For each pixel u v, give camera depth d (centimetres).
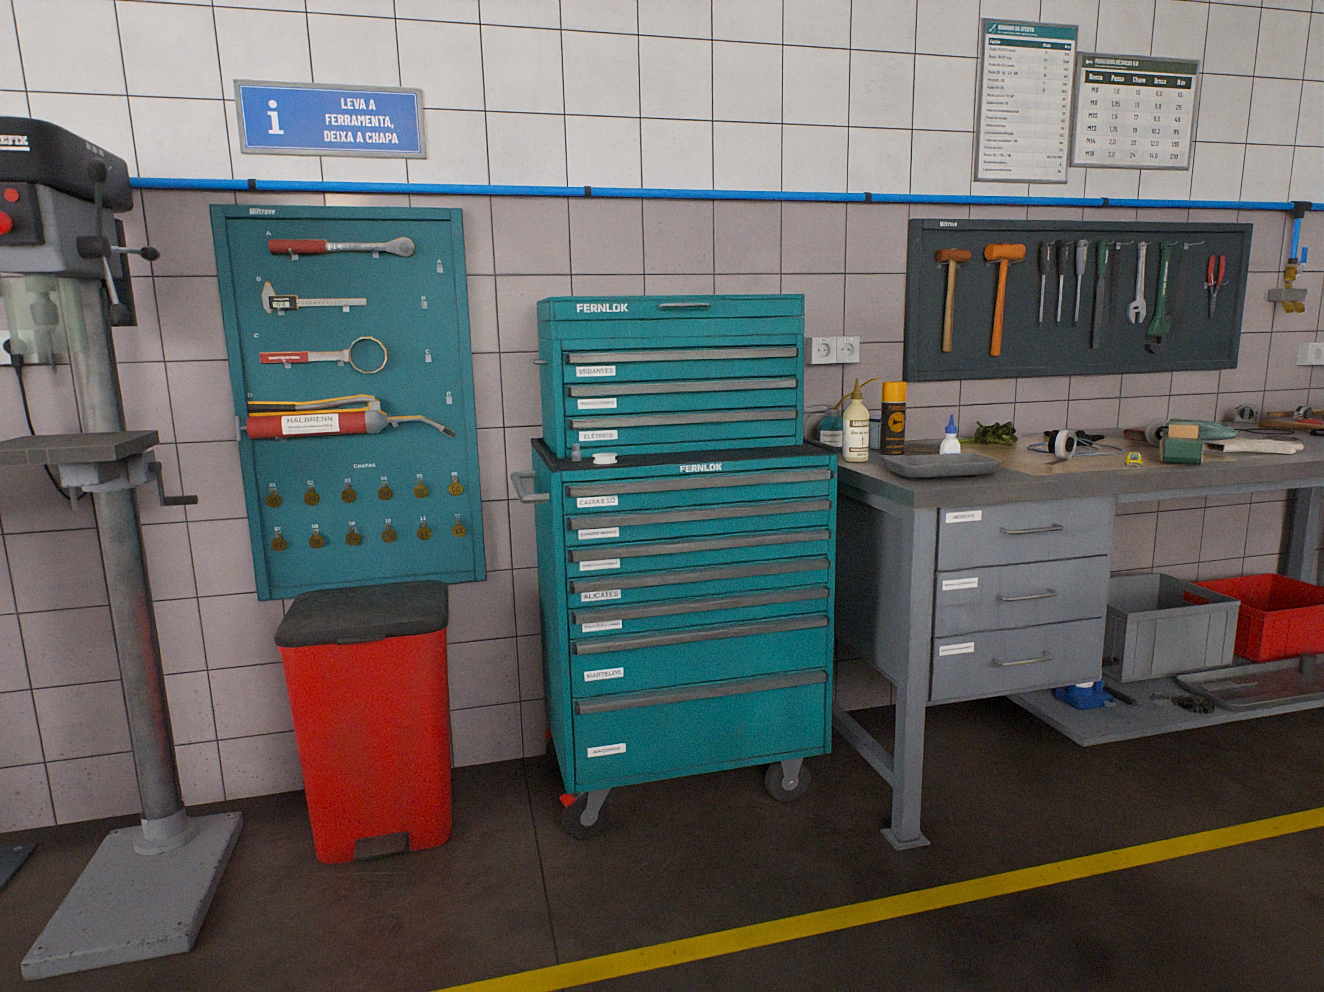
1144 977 158.1
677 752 199.9
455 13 202.4
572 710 192.3
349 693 187.8
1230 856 192.9
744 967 162.5
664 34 215.5
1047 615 197.9
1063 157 249.9
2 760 208.5
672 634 191.4
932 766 234.4
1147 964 161.2
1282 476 202.7
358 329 208.9
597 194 215.4
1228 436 242.1
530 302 219.8
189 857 192.8
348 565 219.2
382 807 196.0
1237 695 235.8
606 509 183.9
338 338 208.1
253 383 205.2
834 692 266.4
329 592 206.6
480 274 215.3
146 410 201.8
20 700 207.0
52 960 162.6
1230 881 184.4
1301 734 248.1
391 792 195.8
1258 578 290.7
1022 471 197.5
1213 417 283.8
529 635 237.1
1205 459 209.0
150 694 191.0
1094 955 163.8
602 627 188.9
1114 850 195.7
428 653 190.4
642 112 217.8
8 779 209.7
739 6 218.9
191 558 210.7
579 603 186.5
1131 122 253.5
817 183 233.3
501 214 213.8
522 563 232.6
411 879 190.5
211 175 195.9
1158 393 276.2
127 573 184.6
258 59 193.9
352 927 175.5
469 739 238.5
